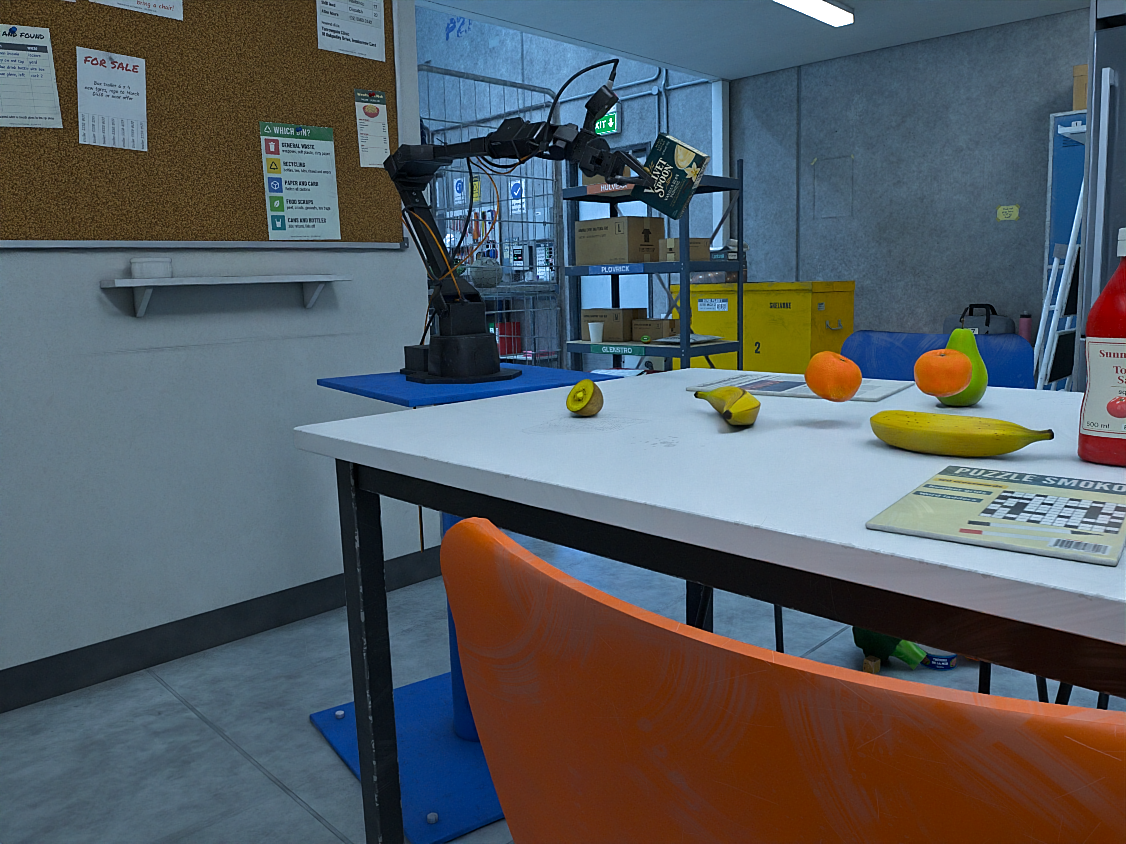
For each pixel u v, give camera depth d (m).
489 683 0.409
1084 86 4.550
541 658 0.344
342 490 1.054
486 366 1.548
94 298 1.885
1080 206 2.892
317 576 2.360
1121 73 2.564
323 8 2.194
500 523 0.851
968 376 0.935
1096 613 0.432
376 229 2.376
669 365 7.366
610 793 0.343
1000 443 0.747
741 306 4.431
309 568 2.340
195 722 1.776
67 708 1.840
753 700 0.253
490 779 1.525
